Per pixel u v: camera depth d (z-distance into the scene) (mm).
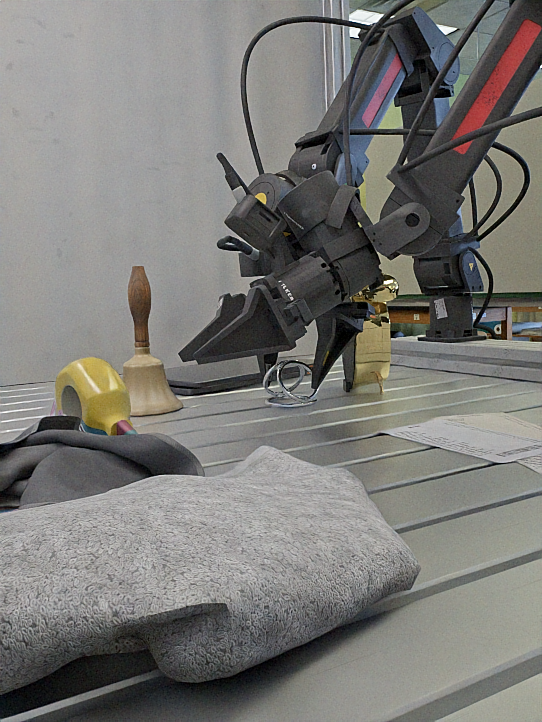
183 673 220
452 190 610
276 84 1216
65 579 218
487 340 973
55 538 234
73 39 1038
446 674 226
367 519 302
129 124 1087
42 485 392
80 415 606
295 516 284
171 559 226
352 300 780
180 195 1139
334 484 361
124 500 274
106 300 1089
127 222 1096
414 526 370
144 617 208
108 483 432
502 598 277
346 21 810
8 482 419
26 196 1017
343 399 769
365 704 211
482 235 941
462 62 7386
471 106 603
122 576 218
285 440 578
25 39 1000
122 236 1094
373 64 818
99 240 1077
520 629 252
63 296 1055
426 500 404
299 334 580
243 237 652
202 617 223
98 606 210
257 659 224
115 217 1086
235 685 225
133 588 214
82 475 425
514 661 233
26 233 1021
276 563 237
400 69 841
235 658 217
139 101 1094
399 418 649
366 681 224
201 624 222
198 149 1148
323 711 209
